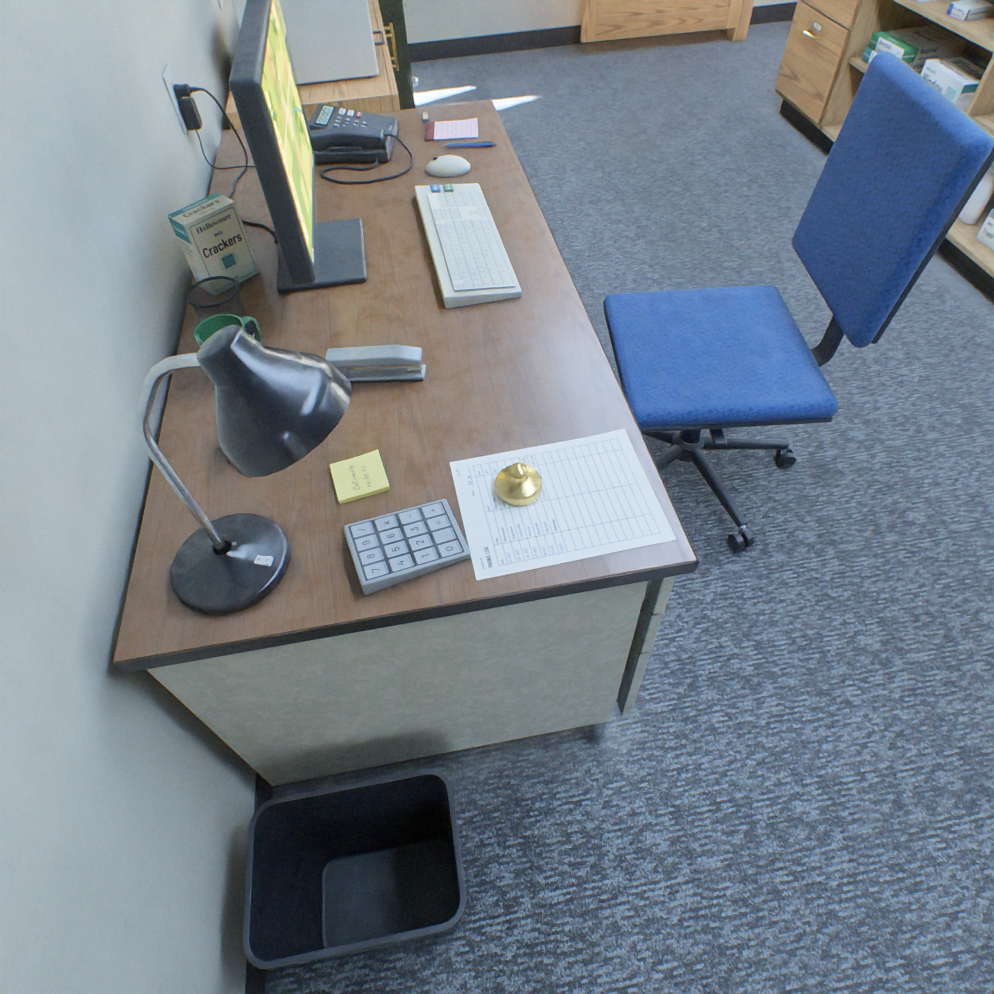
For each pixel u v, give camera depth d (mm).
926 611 1620
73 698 774
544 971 1199
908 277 1225
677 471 1936
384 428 1052
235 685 940
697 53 4045
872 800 1356
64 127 980
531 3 4026
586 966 1201
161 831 927
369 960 1221
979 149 1048
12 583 700
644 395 1481
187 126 1567
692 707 1494
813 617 1622
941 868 1275
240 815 1224
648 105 3587
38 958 649
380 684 1021
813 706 1484
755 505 1846
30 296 820
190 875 991
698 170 3097
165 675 884
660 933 1228
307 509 954
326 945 1235
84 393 912
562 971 1198
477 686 1092
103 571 886
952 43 2626
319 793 1087
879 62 1278
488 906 1267
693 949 1211
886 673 1525
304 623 837
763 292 1706
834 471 1912
